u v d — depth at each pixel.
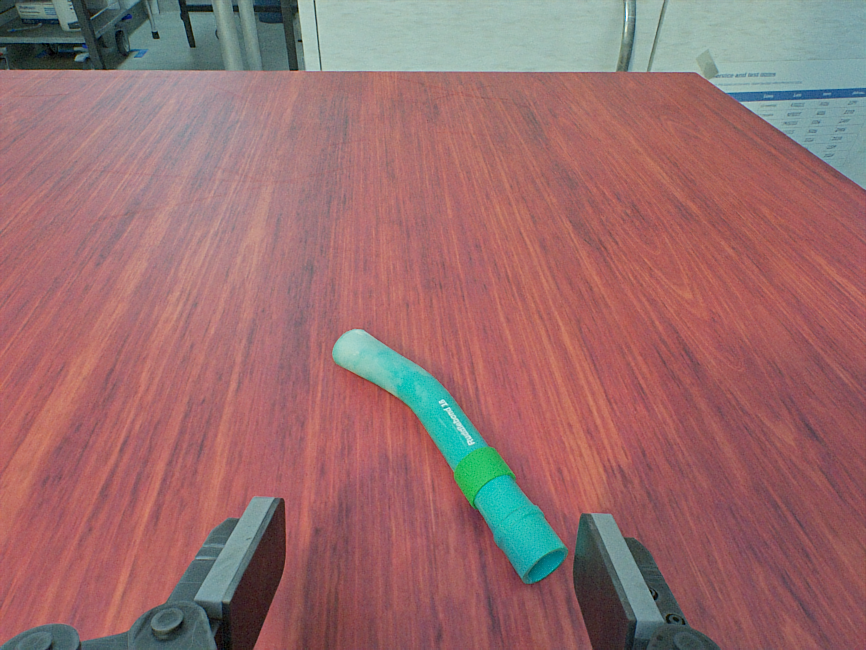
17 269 0.284
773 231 0.337
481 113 0.471
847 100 0.831
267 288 0.278
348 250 0.306
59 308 0.262
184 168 0.376
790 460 0.208
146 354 0.240
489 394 0.229
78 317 0.257
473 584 0.170
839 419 0.225
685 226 0.338
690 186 0.379
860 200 0.371
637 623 0.105
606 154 0.415
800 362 0.249
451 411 0.201
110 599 0.163
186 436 0.208
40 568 0.169
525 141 0.429
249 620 0.117
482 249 0.311
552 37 0.722
